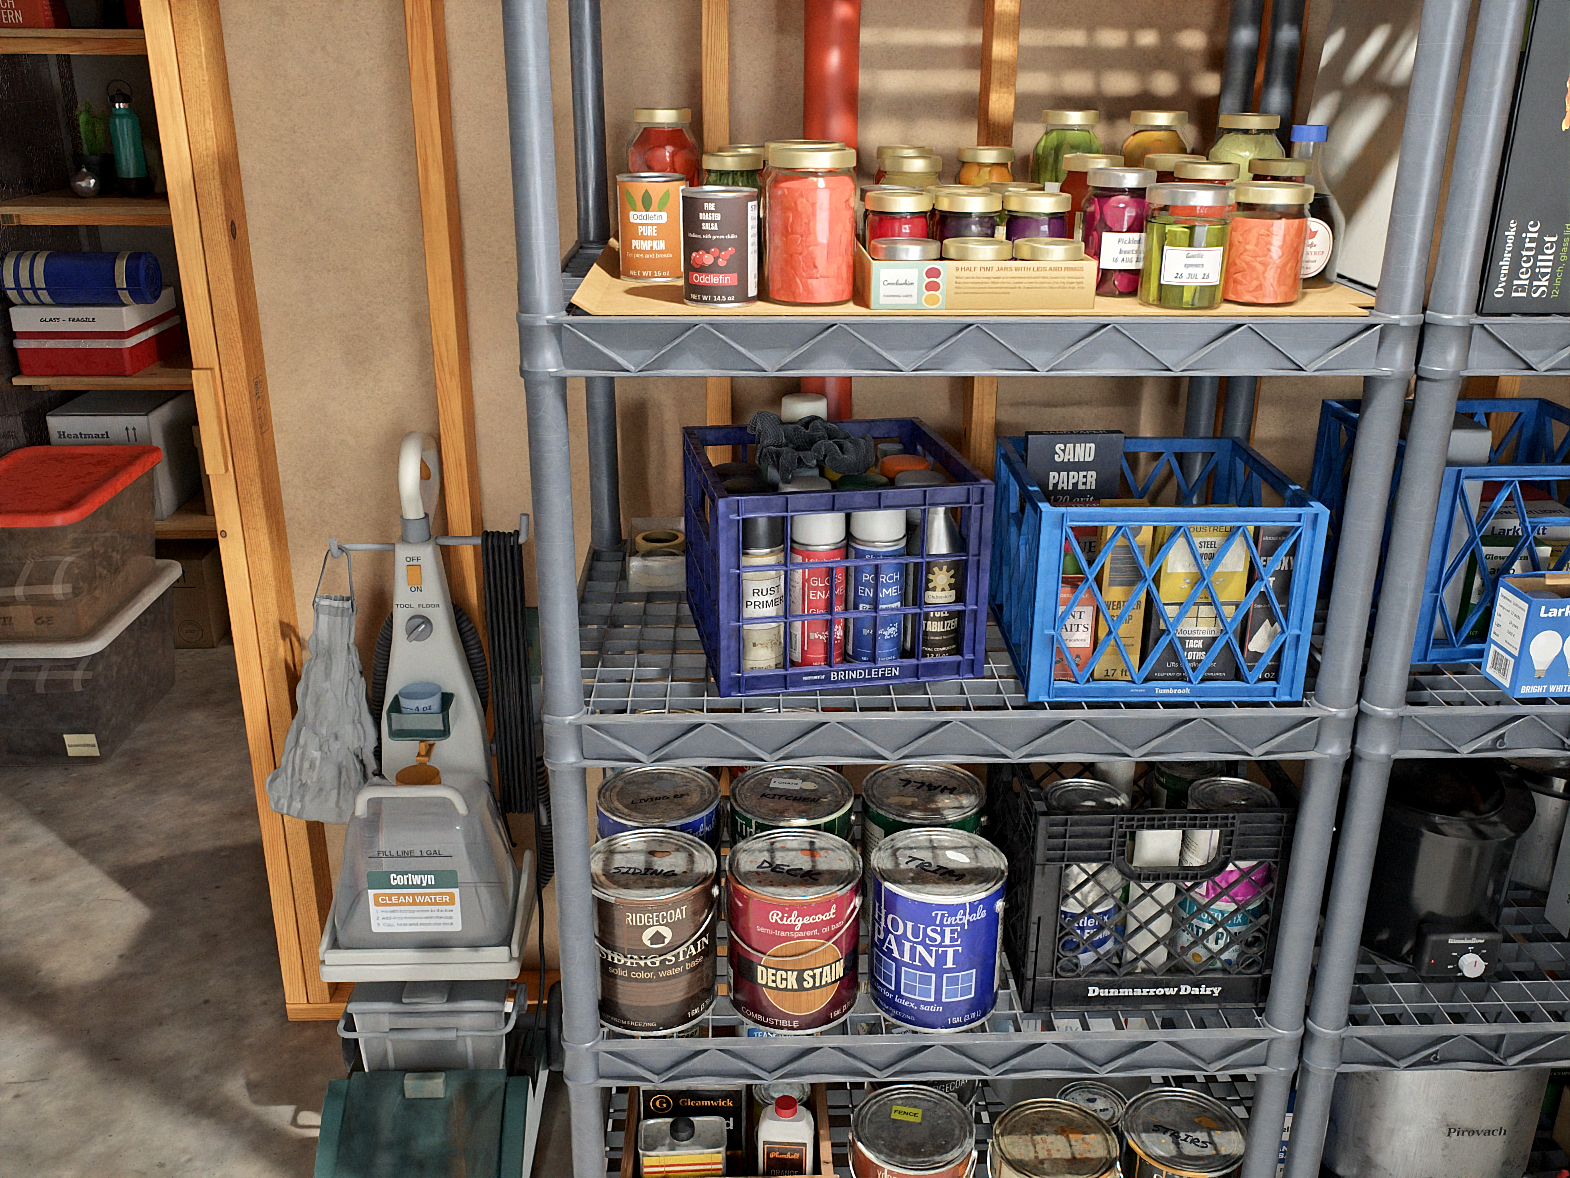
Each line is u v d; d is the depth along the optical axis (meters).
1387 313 1.410
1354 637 1.531
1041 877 1.681
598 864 1.720
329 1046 2.453
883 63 2.058
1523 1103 1.899
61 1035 2.475
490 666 2.142
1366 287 1.611
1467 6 1.308
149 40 1.928
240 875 2.956
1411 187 1.366
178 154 1.983
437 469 2.164
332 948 2.097
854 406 2.240
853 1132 1.898
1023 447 1.783
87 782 3.323
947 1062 1.726
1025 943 1.754
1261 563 1.537
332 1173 2.054
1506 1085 1.872
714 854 1.736
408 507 2.035
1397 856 1.789
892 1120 1.925
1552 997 1.817
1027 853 1.746
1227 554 1.546
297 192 2.092
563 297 1.389
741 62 2.050
